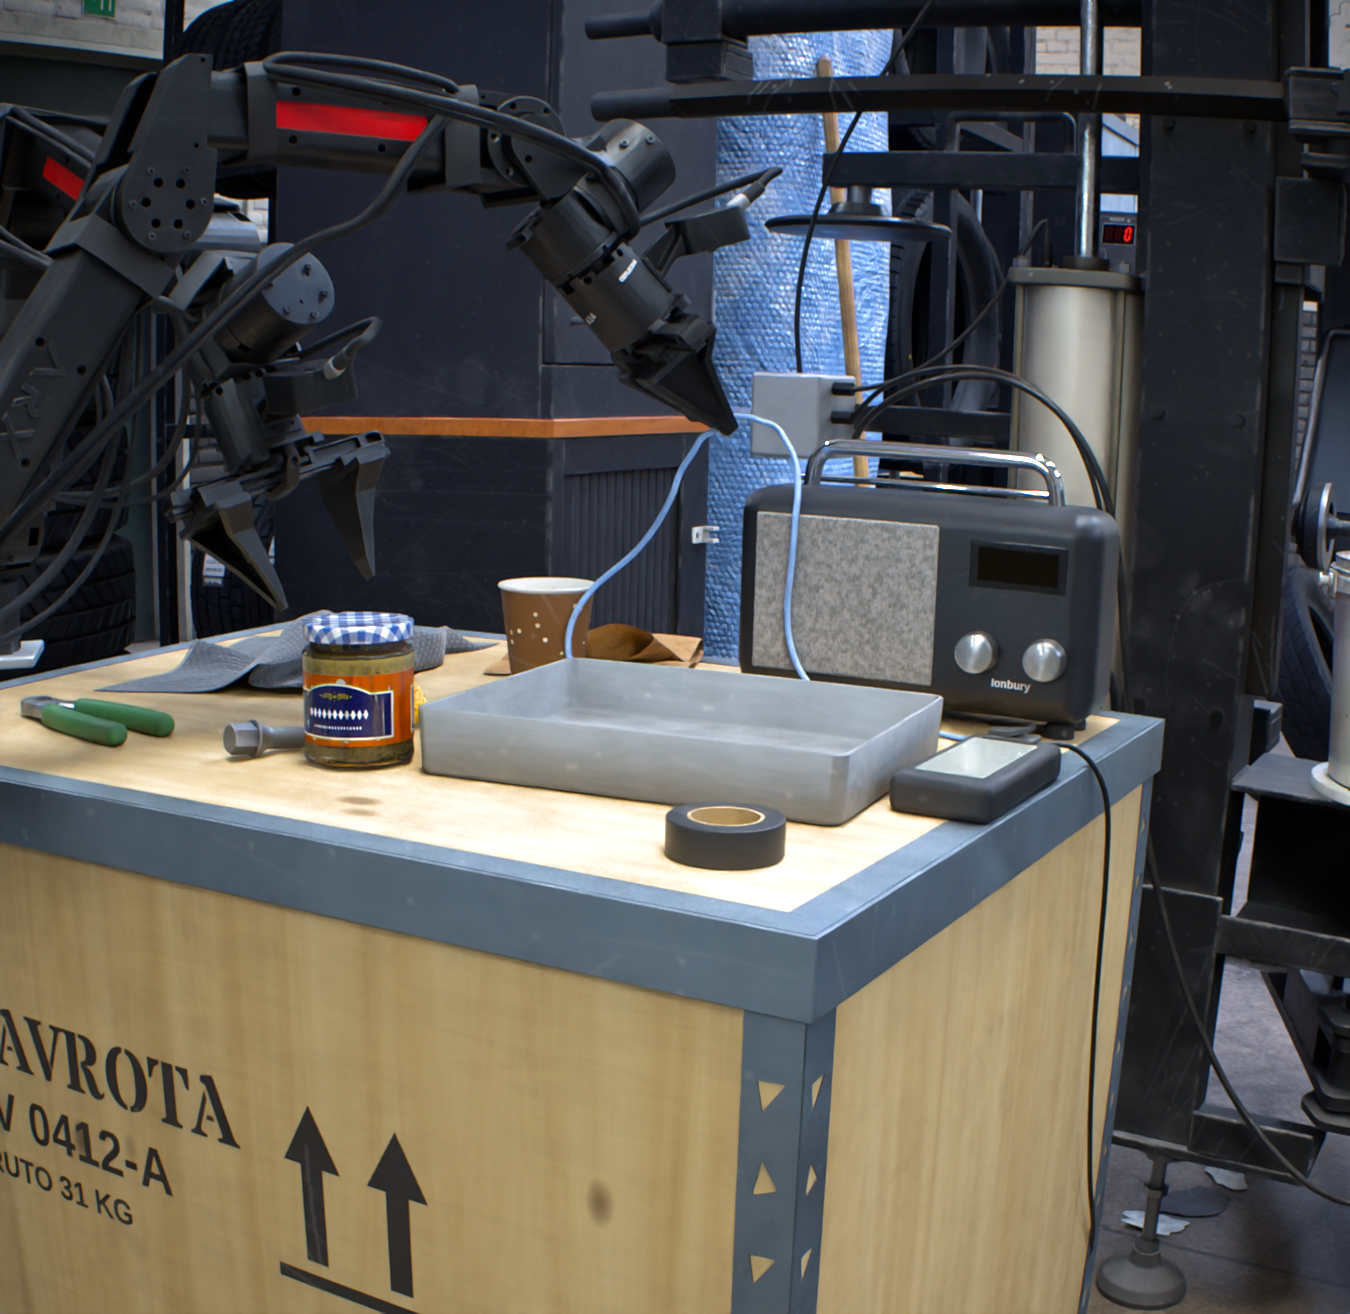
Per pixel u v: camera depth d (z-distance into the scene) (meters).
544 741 0.951
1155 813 1.686
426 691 1.239
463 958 0.832
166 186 0.854
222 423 1.059
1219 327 1.512
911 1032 0.868
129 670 1.323
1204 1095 1.829
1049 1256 1.231
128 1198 1.020
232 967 0.915
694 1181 0.800
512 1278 0.875
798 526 1.158
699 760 0.917
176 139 0.848
